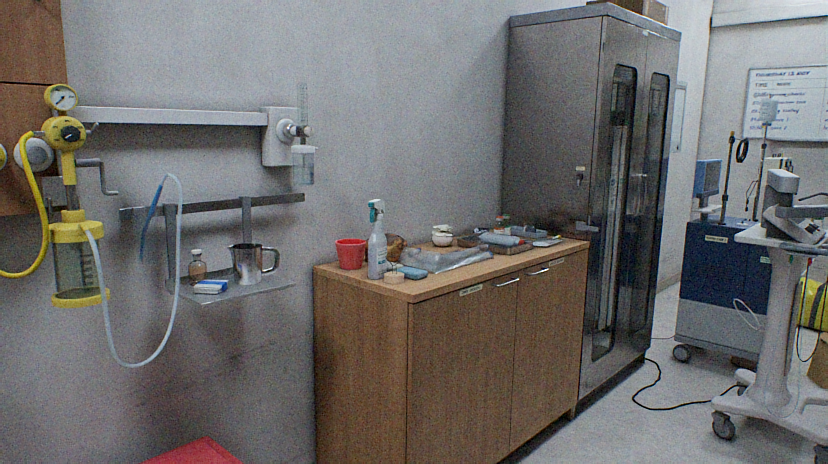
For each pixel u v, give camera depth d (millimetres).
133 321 1589
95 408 1545
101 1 1422
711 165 3234
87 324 1501
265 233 1872
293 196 1880
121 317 1564
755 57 4773
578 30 2486
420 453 1834
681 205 5051
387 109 2207
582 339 2660
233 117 1677
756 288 3099
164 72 1560
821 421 2761
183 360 1717
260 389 1942
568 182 2608
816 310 3995
